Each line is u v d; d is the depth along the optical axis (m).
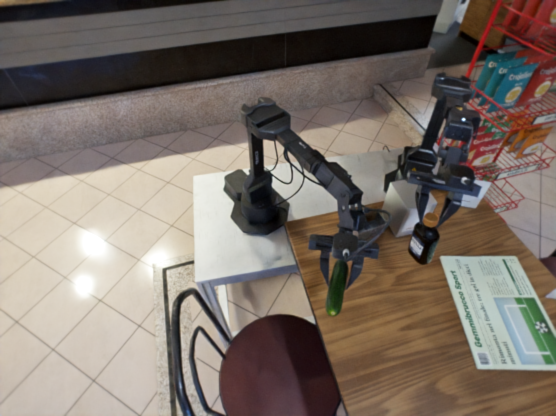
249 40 2.517
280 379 0.999
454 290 0.890
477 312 0.848
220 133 2.842
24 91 2.299
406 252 0.980
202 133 2.843
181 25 2.289
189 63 2.505
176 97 2.633
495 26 1.227
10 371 1.560
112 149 2.699
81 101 2.424
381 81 3.122
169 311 1.622
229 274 1.010
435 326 0.829
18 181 2.443
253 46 2.559
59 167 2.550
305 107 3.078
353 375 0.753
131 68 2.404
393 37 2.862
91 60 2.286
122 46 2.271
